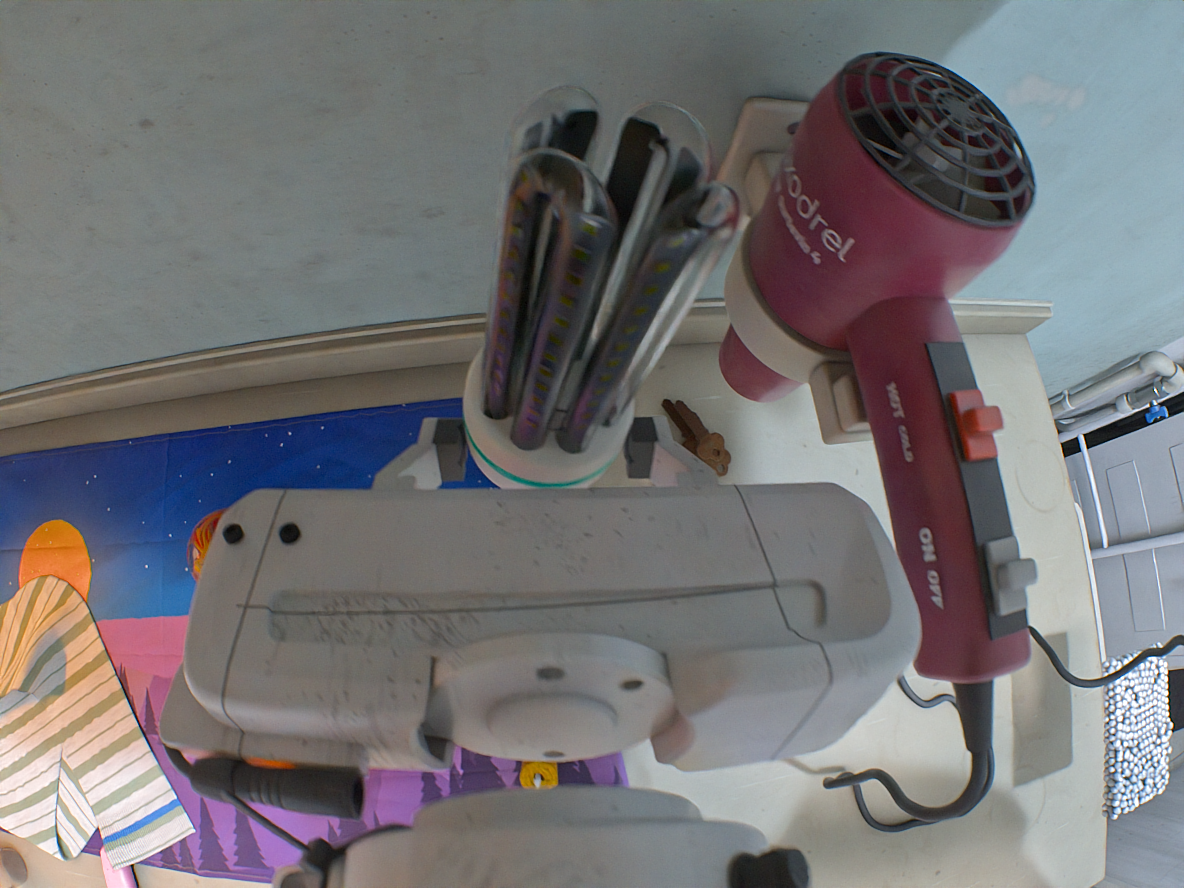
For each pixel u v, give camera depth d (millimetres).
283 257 292
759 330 232
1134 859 905
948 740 384
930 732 385
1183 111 198
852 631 129
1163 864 820
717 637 134
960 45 190
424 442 193
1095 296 446
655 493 168
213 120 189
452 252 320
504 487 203
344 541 146
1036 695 398
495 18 176
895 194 140
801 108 226
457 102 214
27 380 342
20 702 319
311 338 378
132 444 392
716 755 136
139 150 189
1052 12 162
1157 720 292
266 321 353
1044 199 299
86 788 309
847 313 190
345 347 383
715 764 142
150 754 327
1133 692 296
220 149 205
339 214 269
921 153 152
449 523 154
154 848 306
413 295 358
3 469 371
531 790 90
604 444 188
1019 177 151
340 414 415
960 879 351
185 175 213
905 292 168
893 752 380
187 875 307
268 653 118
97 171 190
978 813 368
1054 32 172
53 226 209
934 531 159
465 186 267
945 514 156
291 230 272
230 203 240
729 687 112
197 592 129
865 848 357
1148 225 319
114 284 271
